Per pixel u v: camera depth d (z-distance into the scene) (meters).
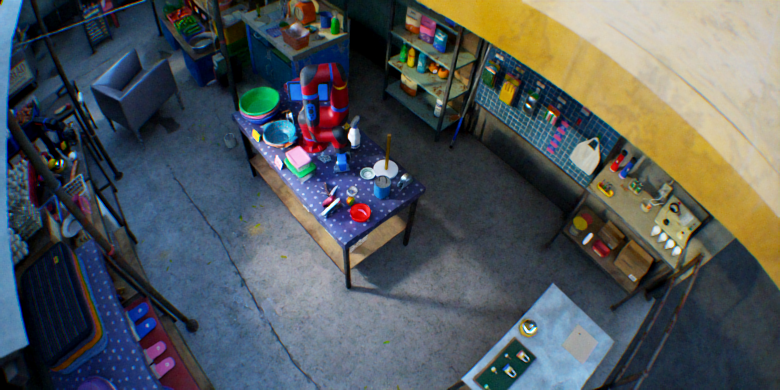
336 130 2.281
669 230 2.416
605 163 2.830
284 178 2.544
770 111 0.596
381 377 2.583
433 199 3.474
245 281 2.876
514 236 3.336
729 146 0.529
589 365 2.171
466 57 3.272
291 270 2.975
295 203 3.037
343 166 2.426
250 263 2.965
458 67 3.173
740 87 0.633
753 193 0.500
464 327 2.846
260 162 3.231
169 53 4.454
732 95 0.621
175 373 1.938
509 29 0.762
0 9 0.889
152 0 4.192
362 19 4.203
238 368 2.489
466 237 3.289
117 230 2.642
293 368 2.549
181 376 1.936
